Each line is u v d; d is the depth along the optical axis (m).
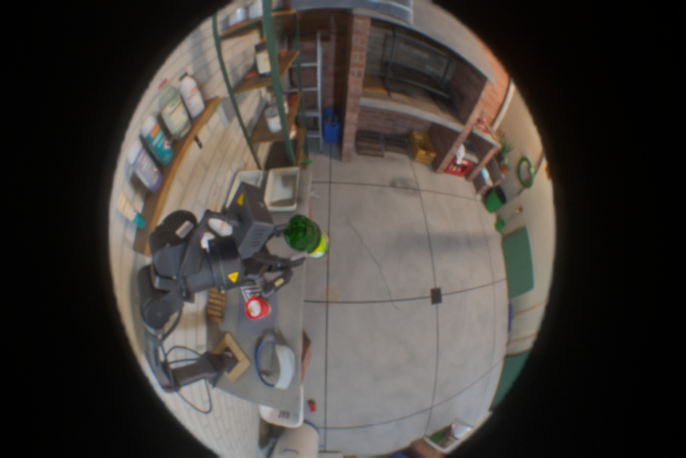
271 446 0.781
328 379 1.159
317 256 0.391
